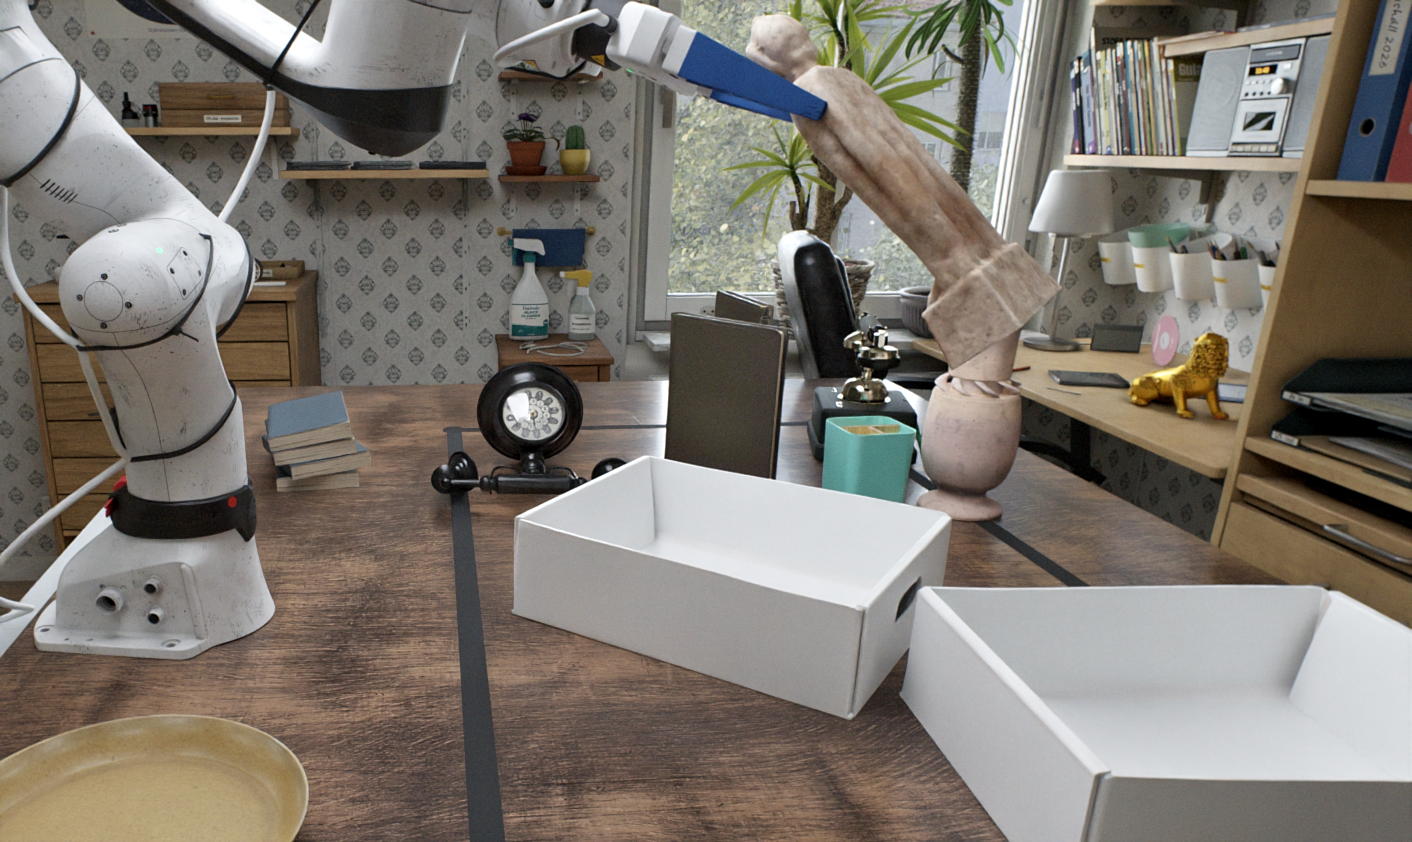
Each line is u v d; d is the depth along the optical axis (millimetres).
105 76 2639
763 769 767
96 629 963
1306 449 1570
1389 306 1591
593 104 2699
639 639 938
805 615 830
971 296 661
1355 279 1576
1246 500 1678
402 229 2785
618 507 1129
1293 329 1598
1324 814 590
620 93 2693
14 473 2968
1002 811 695
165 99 2507
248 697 870
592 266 2833
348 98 715
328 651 949
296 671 913
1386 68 1428
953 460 1253
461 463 1365
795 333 2522
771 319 1402
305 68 733
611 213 2789
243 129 2532
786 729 820
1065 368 2442
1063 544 1196
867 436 1251
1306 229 1549
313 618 1016
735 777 758
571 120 2710
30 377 2880
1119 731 809
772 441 1268
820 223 2747
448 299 2849
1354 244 1558
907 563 889
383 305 2849
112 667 921
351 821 710
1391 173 1427
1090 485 1403
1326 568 1501
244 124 2531
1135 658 856
